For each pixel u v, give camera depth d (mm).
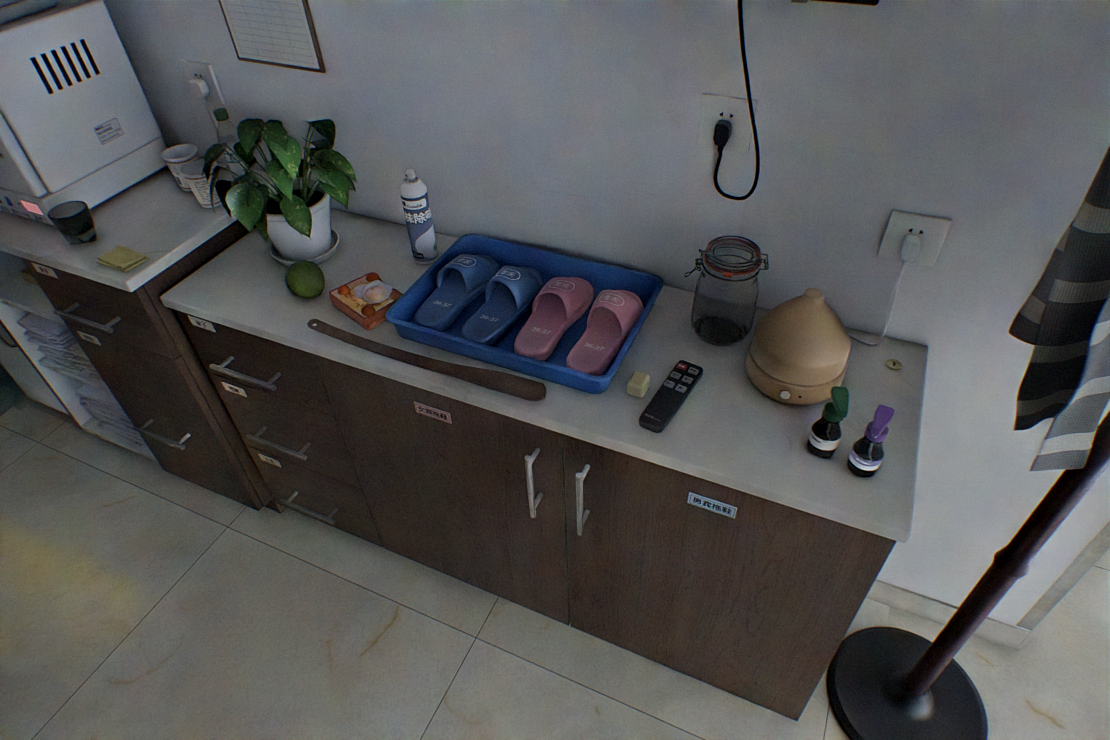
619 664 1612
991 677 1561
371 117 1404
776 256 1220
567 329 1262
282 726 1537
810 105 1034
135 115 1549
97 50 1438
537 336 1216
